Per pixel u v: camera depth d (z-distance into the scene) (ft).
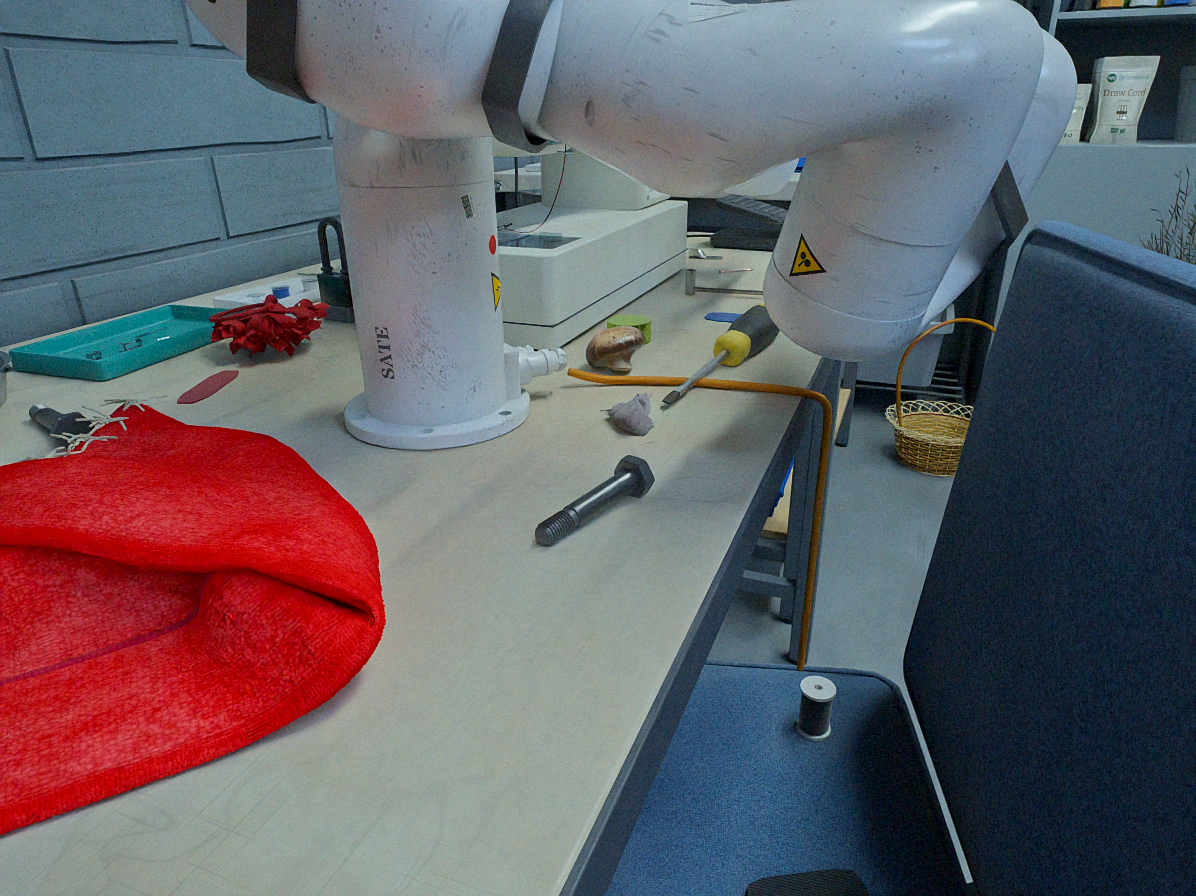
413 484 1.483
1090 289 1.583
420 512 1.381
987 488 1.923
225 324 2.121
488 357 1.675
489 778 0.836
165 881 0.729
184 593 1.048
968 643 1.935
